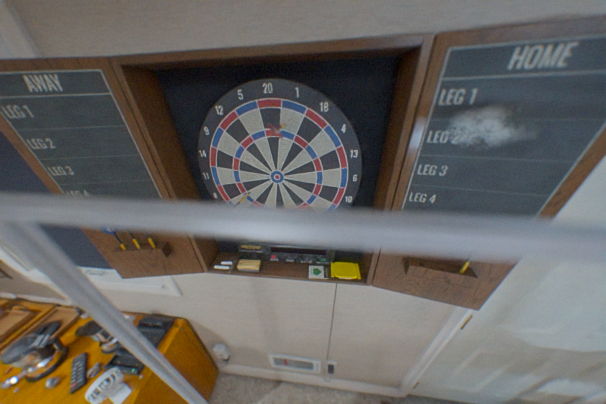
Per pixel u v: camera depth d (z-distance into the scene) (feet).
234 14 1.236
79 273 0.818
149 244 1.894
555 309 2.330
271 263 2.238
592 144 0.967
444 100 1.052
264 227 0.453
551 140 1.005
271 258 2.229
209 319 3.492
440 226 0.399
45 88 1.215
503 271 1.459
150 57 1.134
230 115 1.442
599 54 0.822
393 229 0.399
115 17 1.318
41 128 1.329
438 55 0.971
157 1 1.247
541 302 2.296
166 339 3.189
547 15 1.080
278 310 3.052
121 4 1.277
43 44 1.457
